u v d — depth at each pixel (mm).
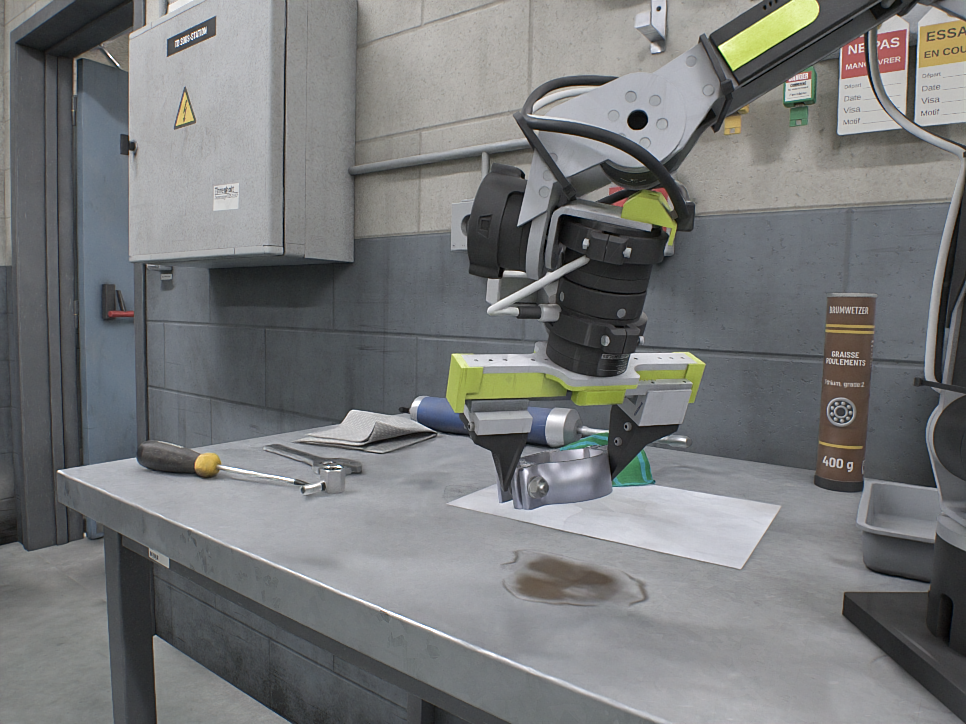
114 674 794
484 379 409
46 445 2671
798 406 872
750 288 901
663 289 977
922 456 788
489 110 1148
